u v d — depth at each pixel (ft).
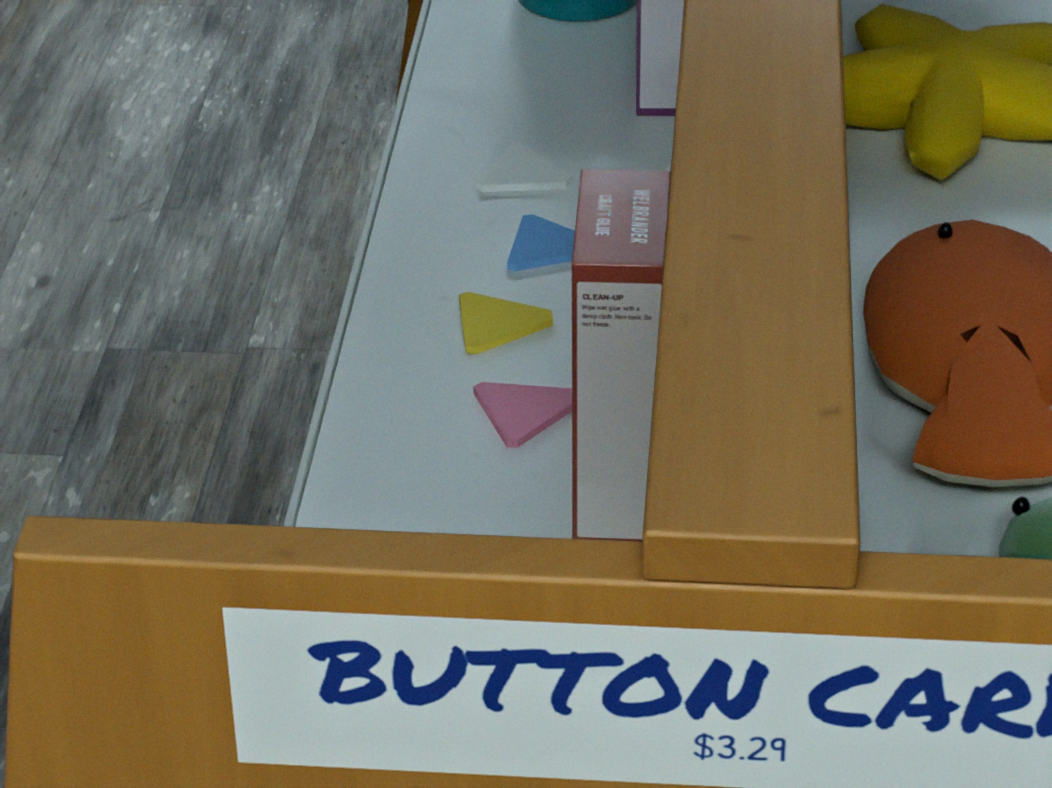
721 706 2.419
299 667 2.437
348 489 3.892
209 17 13.293
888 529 3.794
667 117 4.847
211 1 13.448
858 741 2.429
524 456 3.957
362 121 12.347
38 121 12.390
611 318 3.535
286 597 2.394
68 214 11.658
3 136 12.271
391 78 12.709
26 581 2.410
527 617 2.382
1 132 12.304
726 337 2.574
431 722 2.463
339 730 2.479
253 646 2.427
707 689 2.409
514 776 2.499
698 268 2.682
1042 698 2.379
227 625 2.415
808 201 2.793
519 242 4.452
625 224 3.572
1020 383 3.862
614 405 3.619
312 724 2.478
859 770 2.450
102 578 2.400
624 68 5.014
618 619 2.374
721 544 2.313
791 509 2.338
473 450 3.971
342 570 2.371
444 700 2.445
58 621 2.435
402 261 4.433
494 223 4.534
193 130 12.295
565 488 3.887
